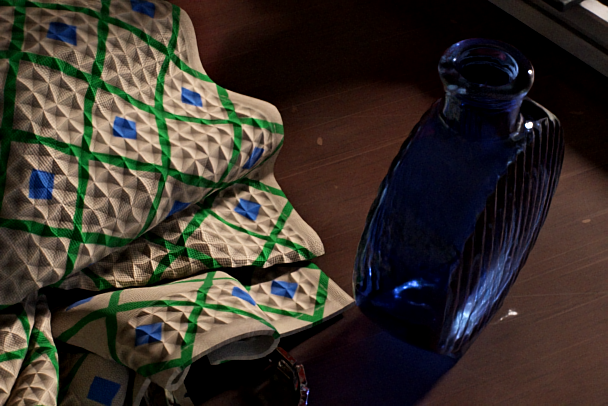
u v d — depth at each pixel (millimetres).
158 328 531
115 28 575
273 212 620
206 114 594
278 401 558
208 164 577
